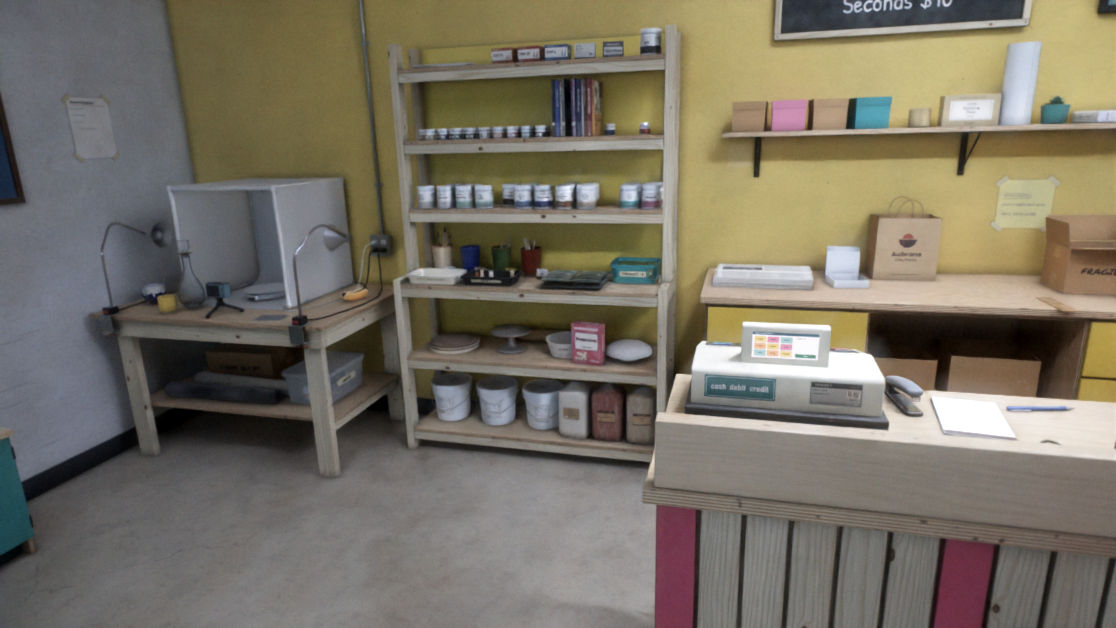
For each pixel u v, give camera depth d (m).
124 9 3.366
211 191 3.460
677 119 2.999
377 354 3.818
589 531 2.666
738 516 1.181
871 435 1.081
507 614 2.217
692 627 1.264
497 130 3.059
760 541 1.182
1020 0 2.607
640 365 3.061
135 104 3.450
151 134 3.550
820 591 1.177
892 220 2.763
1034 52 2.510
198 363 3.927
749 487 1.145
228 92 3.636
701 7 2.918
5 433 2.474
